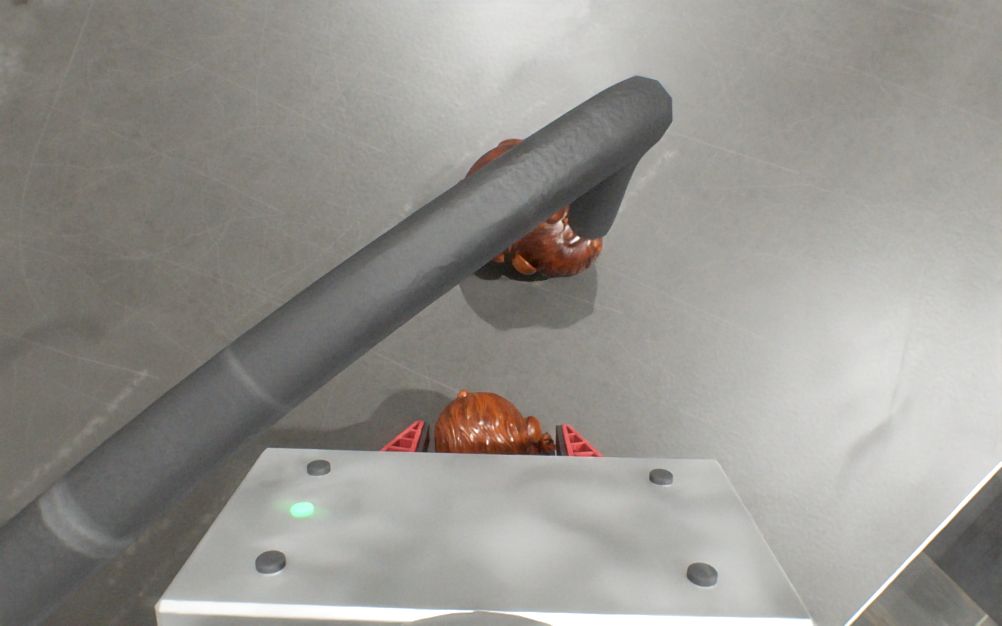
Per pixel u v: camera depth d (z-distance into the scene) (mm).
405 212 312
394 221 312
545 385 302
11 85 325
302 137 317
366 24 322
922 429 294
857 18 315
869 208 305
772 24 316
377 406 303
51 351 311
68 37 327
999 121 307
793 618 131
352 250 311
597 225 62
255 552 148
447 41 320
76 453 305
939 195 305
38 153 321
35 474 305
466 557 147
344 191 314
